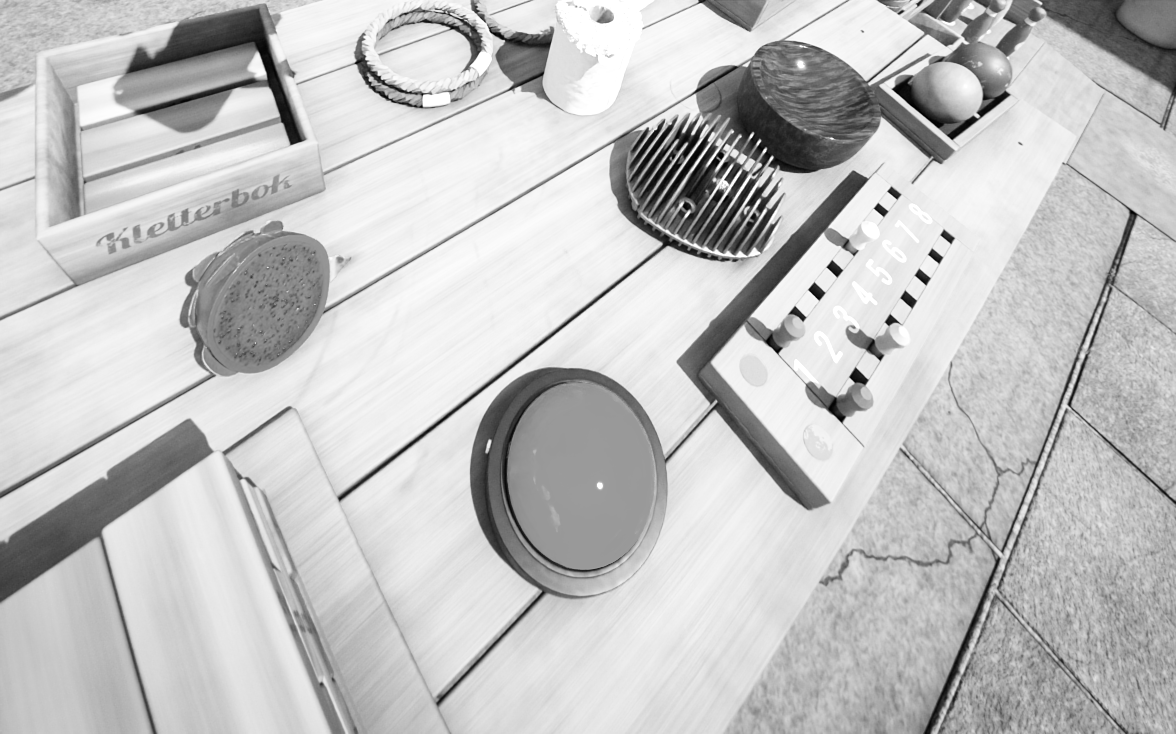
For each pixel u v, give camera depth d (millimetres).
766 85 630
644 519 351
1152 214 1697
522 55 690
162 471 350
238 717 205
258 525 289
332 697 250
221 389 388
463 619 326
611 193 568
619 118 644
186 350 401
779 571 368
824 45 819
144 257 437
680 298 499
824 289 494
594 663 321
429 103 597
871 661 852
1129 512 1069
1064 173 1771
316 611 308
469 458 386
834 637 867
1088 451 1146
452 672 309
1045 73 2112
